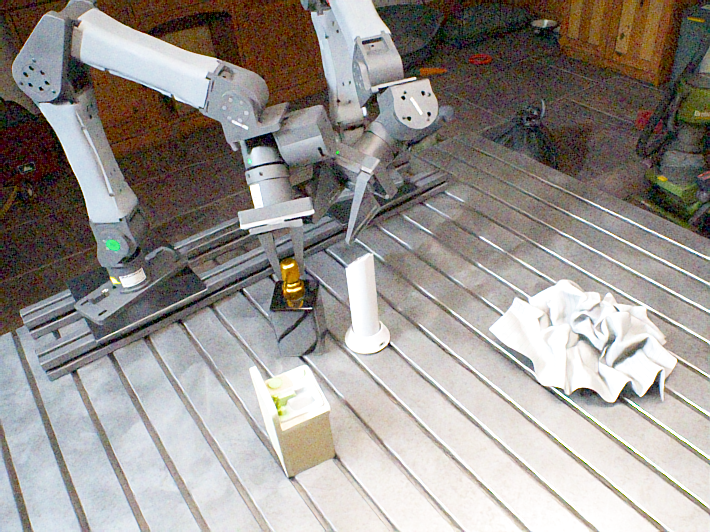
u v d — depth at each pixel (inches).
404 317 39.22
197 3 123.99
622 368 33.40
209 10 125.62
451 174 51.93
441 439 31.23
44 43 28.90
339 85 42.11
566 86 138.57
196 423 33.50
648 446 29.86
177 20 139.94
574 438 30.59
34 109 134.45
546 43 160.36
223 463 31.83
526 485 28.83
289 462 29.56
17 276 99.88
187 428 33.23
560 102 132.33
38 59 29.44
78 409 34.98
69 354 36.69
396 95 31.14
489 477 29.32
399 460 30.62
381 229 46.66
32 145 118.26
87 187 34.73
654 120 85.23
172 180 120.45
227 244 45.45
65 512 29.88
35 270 100.82
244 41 132.74
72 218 112.57
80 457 32.36
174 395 35.16
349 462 30.66
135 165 126.95
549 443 30.49
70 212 114.27
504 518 27.66
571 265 41.28
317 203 35.50
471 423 31.87
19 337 40.32
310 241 43.75
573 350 32.94
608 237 43.07
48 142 120.54
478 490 28.84
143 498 30.10
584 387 33.01
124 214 35.81
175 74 29.81
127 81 123.96
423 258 43.29
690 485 28.10
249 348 37.68
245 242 46.25
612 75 141.04
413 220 46.87
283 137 31.23
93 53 29.55
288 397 28.71
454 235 44.88
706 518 26.84
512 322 34.77
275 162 32.68
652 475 28.65
